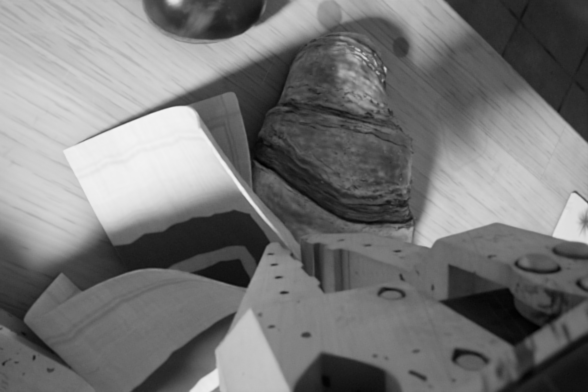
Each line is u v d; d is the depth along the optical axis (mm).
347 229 178
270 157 189
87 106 189
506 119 285
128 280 159
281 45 221
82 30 186
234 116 188
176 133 164
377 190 183
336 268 127
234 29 185
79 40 186
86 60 187
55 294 186
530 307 74
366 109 192
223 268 191
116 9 190
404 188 197
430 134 262
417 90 256
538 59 1495
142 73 197
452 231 276
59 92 185
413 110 256
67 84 185
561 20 1522
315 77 194
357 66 193
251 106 218
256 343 68
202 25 179
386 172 186
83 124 189
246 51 214
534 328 73
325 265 130
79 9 185
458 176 274
